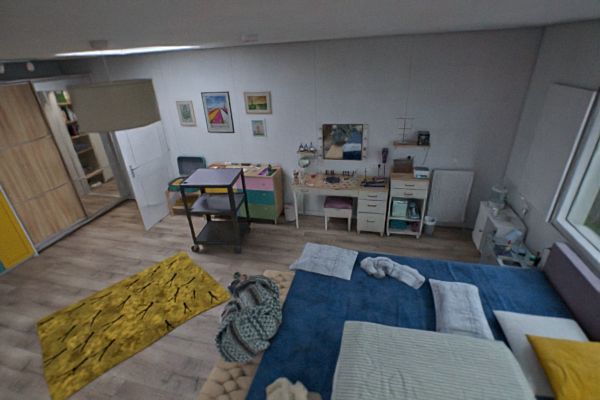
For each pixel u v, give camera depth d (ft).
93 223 16.474
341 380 5.442
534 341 5.858
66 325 9.984
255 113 14.292
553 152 8.952
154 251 13.750
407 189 12.572
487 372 5.357
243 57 13.330
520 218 10.918
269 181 14.069
